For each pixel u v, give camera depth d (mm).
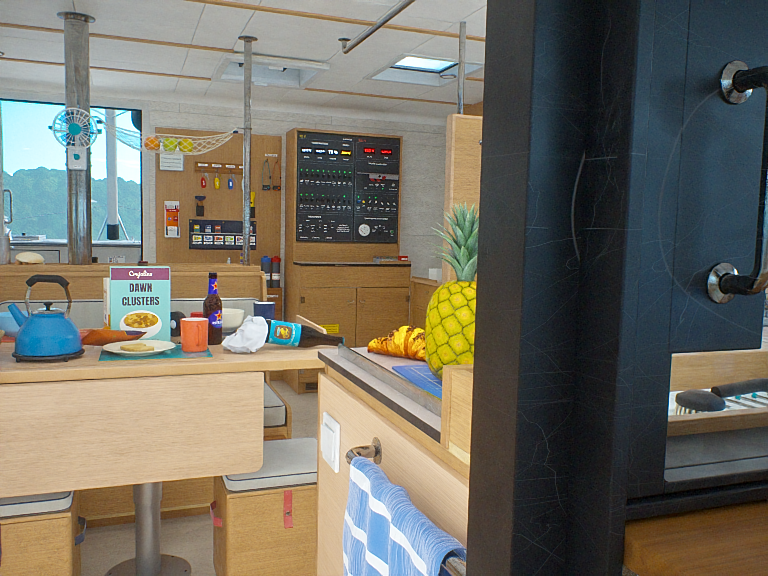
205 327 1997
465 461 738
